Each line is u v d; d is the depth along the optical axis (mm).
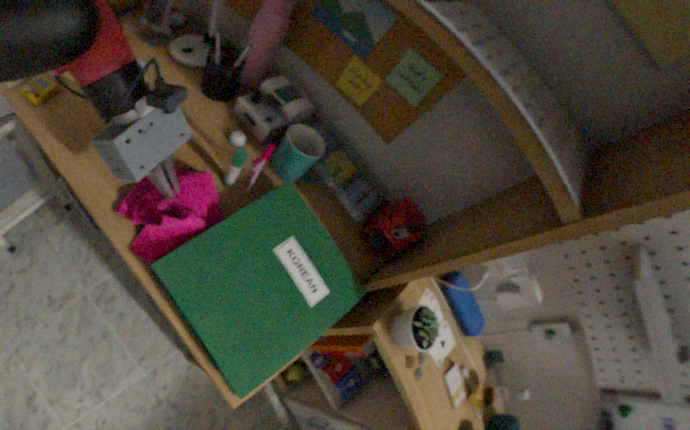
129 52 259
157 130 347
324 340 708
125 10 574
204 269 443
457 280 383
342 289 439
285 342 429
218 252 446
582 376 197
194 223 445
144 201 478
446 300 418
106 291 1233
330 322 432
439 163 343
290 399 1054
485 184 278
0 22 132
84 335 1211
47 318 1220
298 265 443
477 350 404
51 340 1209
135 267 488
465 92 224
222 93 505
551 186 111
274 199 457
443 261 282
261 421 1163
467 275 399
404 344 377
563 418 240
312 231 451
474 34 116
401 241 403
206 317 434
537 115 105
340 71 388
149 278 485
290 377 1067
